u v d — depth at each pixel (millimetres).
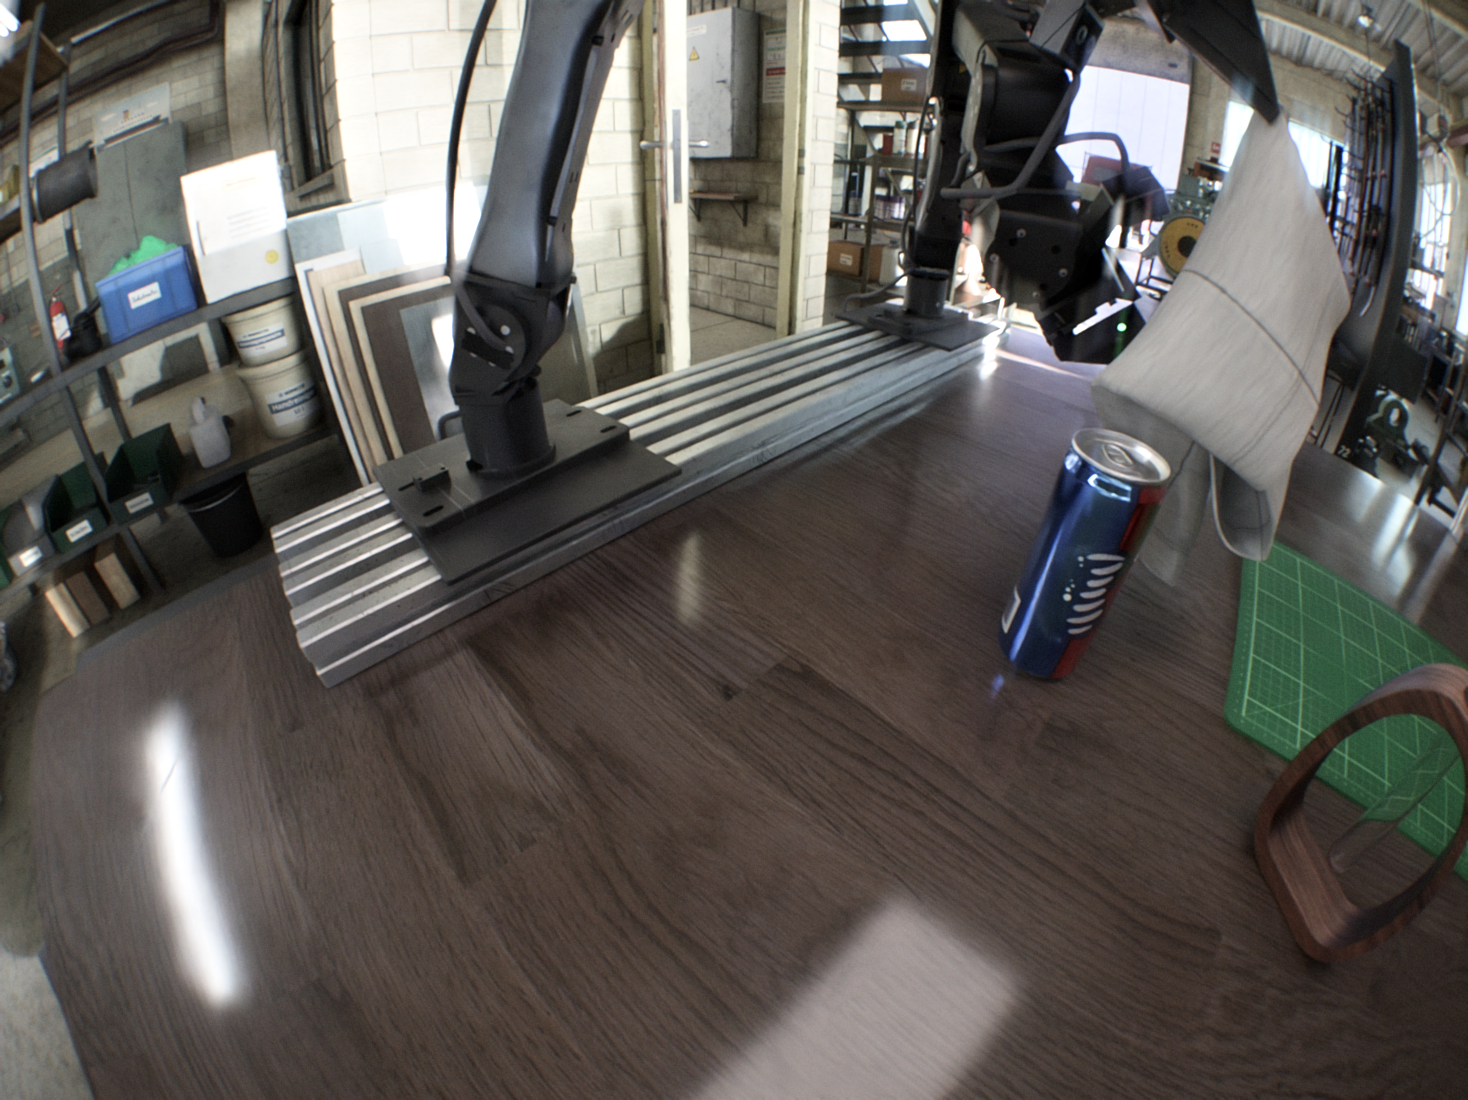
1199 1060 114
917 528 438
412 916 195
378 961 175
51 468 2148
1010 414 627
